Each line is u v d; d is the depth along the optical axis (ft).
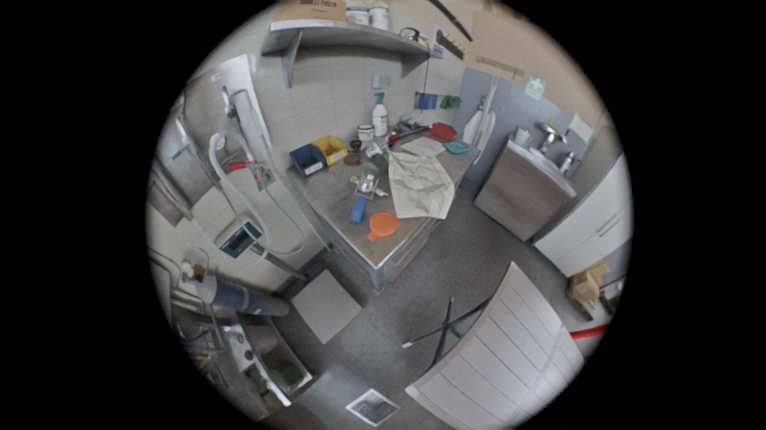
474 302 3.228
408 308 3.204
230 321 1.276
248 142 1.088
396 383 1.980
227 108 0.561
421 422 1.138
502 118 3.723
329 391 1.669
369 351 2.497
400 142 2.308
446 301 3.298
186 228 0.676
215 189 0.975
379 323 2.951
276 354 1.827
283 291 3.142
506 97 3.042
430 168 1.833
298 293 2.945
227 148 0.886
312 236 3.153
